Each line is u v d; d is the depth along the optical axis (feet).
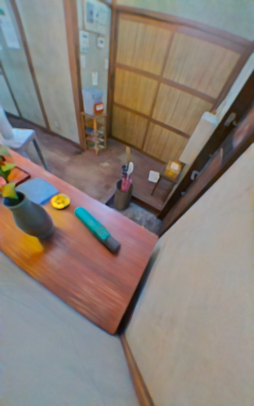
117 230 1.765
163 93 5.397
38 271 1.297
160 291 1.065
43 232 1.342
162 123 6.347
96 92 4.949
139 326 1.044
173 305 0.756
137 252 1.650
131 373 0.640
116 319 1.215
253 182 0.644
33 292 0.936
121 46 4.804
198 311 0.538
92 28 3.769
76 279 1.338
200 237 0.921
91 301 1.257
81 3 3.090
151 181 6.882
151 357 0.639
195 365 0.389
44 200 1.724
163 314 0.802
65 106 5.741
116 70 5.589
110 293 1.333
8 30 4.032
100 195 5.637
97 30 3.951
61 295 1.228
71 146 7.218
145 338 0.828
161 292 1.034
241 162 0.888
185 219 1.540
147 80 5.384
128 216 6.023
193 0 3.032
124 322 1.538
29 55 4.500
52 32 3.615
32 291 0.940
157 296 1.063
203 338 0.431
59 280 1.297
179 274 0.916
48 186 1.858
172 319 0.681
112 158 7.326
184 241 1.183
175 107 5.586
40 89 5.614
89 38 3.996
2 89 6.735
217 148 2.982
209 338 0.409
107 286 1.365
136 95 6.050
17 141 3.135
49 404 0.262
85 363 0.525
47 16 3.299
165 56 4.409
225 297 0.451
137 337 0.951
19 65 5.064
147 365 0.624
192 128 5.879
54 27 3.480
